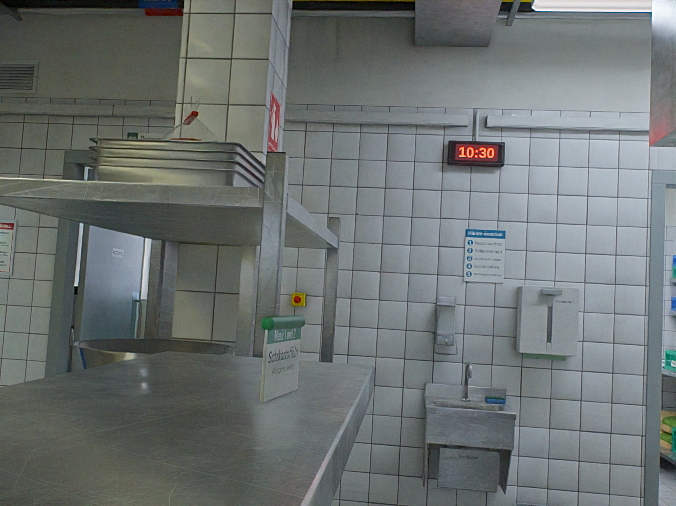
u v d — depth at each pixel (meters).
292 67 3.529
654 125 2.162
